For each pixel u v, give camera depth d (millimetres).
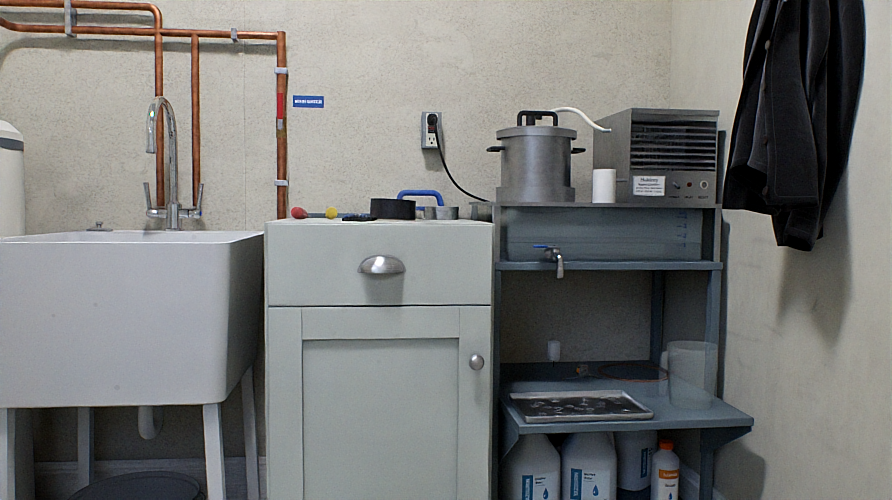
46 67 1838
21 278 1286
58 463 1903
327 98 1935
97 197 1877
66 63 1844
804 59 1294
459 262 1430
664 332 2092
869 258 1228
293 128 1929
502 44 1986
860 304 1251
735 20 1684
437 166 1986
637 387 1747
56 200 1864
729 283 1714
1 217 1548
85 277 1300
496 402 1644
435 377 1448
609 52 2026
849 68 1247
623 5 2022
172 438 1945
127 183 1884
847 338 1285
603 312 2077
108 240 1754
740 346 1661
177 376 1345
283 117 1884
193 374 1348
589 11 2011
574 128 2029
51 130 1851
